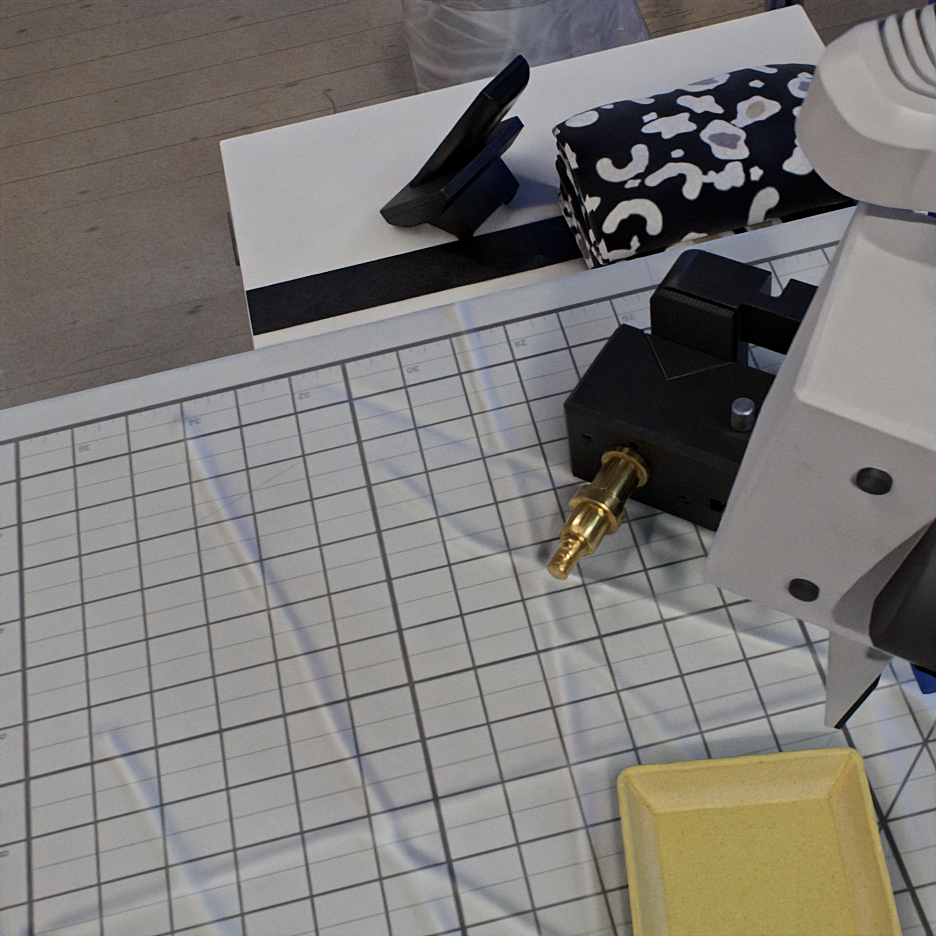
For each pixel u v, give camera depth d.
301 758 0.600
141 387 0.730
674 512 0.646
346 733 0.604
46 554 0.676
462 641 0.623
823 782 0.557
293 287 1.186
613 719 0.594
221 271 2.143
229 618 0.644
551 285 0.738
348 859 0.572
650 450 0.622
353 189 1.248
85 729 0.620
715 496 0.622
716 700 0.593
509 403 0.696
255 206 1.250
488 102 1.067
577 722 0.595
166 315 2.104
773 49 1.290
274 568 0.656
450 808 0.579
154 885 0.575
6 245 2.229
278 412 0.710
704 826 0.557
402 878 0.565
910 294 0.272
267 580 0.653
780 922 0.533
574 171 1.110
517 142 1.259
